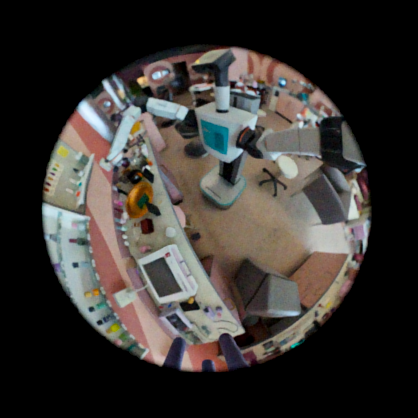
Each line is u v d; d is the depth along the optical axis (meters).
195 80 2.921
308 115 1.096
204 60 0.097
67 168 0.176
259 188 1.389
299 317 0.296
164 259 0.398
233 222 1.311
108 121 0.465
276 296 0.398
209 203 1.413
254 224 1.270
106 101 0.375
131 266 0.454
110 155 0.332
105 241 0.364
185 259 0.453
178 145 1.807
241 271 1.054
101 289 0.162
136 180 0.573
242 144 0.391
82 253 0.193
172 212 0.521
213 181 1.205
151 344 0.150
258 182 1.415
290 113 1.538
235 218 1.321
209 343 0.389
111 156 0.339
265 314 0.368
